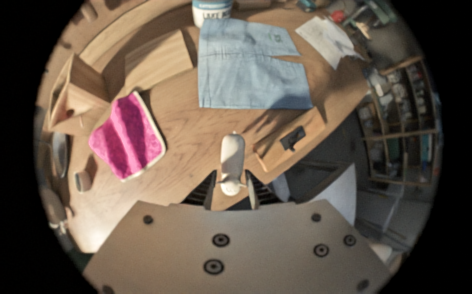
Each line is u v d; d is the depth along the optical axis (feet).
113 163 0.646
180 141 0.849
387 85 2.914
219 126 0.900
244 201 3.018
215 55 0.893
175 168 0.832
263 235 0.167
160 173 0.810
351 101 1.185
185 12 0.899
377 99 3.474
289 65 1.020
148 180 0.788
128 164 0.745
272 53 0.999
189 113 0.870
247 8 1.002
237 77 0.926
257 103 0.945
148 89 0.812
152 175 0.797
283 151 0.901
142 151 0.770
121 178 0.697
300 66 1.042
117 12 0.383
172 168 0.828
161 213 0.196
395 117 3.072
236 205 2.980
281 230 0.173
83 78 0.365
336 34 1.250
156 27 0.838
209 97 0.888
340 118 1.113
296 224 0.181
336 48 1.226
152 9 0.689
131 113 0.750
